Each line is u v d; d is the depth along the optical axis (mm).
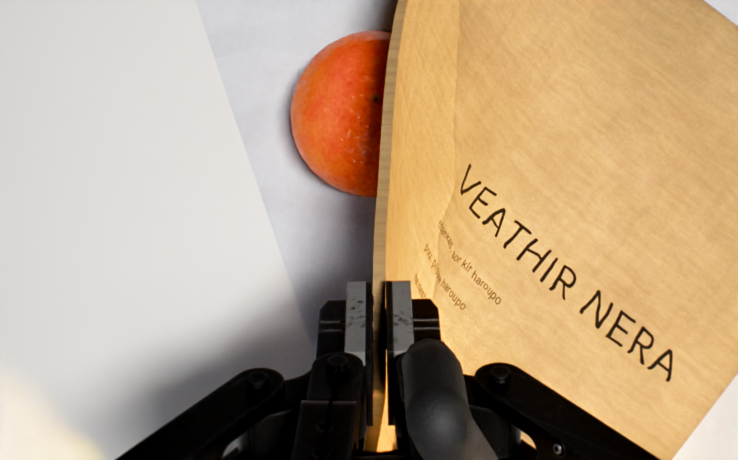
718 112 492
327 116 437
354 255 475
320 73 444
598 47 490
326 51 450
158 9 486
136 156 476
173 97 481
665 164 487
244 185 477
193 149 478
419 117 414
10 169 471
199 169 477
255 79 484
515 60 470
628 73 492
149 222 472
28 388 458
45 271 466
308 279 472
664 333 476
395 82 380
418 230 426
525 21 474
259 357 466
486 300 466
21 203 469
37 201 470
